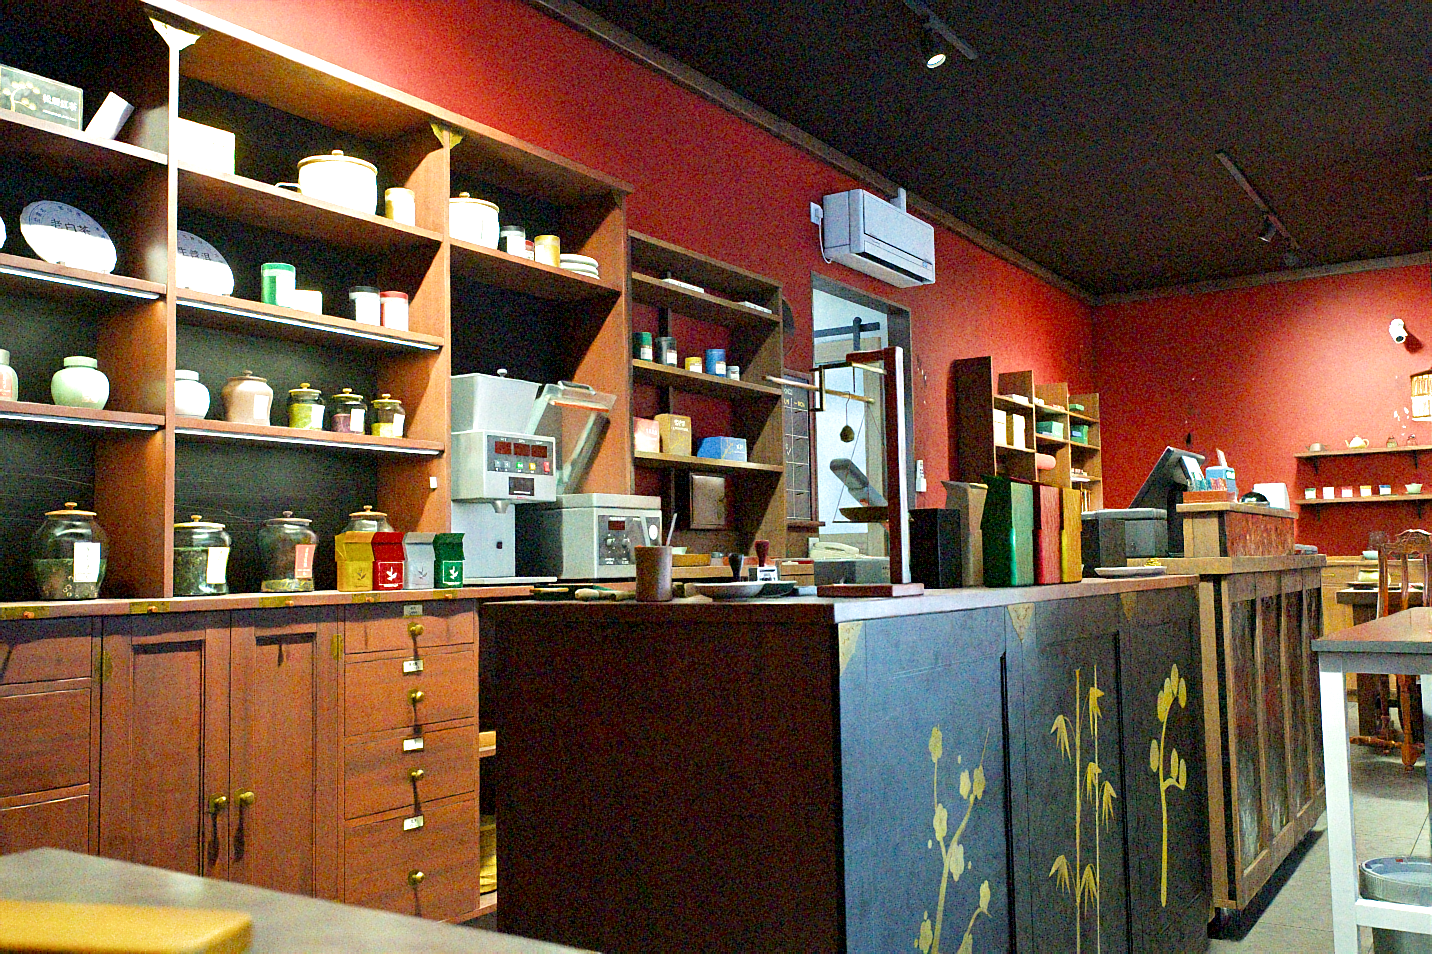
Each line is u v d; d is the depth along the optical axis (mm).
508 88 3877
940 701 1700
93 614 2262
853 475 2158
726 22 4294
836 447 6415
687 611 1554
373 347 3235
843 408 6404
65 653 2228
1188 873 2772
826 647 1459
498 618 1725
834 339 6526
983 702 1829
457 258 3422
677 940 1552
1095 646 2296
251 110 3071
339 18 3332
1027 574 2080
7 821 2129
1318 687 4149
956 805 1726
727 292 4846
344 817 2721
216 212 2943
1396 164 6026
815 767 1459
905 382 6293
